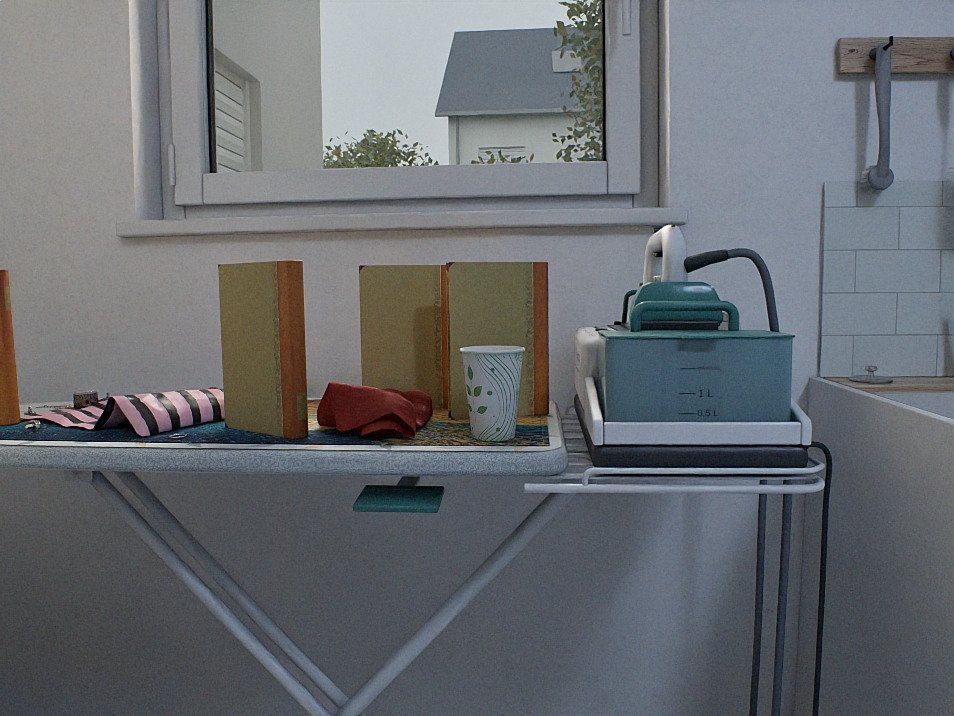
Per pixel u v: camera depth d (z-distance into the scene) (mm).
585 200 1324
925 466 843
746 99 1194
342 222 1245
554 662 1312
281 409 861
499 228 1248
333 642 1345
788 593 1264
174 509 1348
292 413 850
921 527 850
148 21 1336
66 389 1345
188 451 810
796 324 1220
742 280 1222
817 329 1218
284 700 1365
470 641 1322
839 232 1190
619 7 1267
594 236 1236
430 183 1324
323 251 1278
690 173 1213
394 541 1316
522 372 986
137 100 1303
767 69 1186
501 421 826
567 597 1298
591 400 818
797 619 1266
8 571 1391
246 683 1368
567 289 1248
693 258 884
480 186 1317
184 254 1300
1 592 1397
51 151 1305
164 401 919
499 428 827
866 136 1182
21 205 1319
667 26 1208
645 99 1299
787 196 1203
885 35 1165
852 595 1041
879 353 1202
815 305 1215
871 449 986
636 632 1293
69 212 1312
